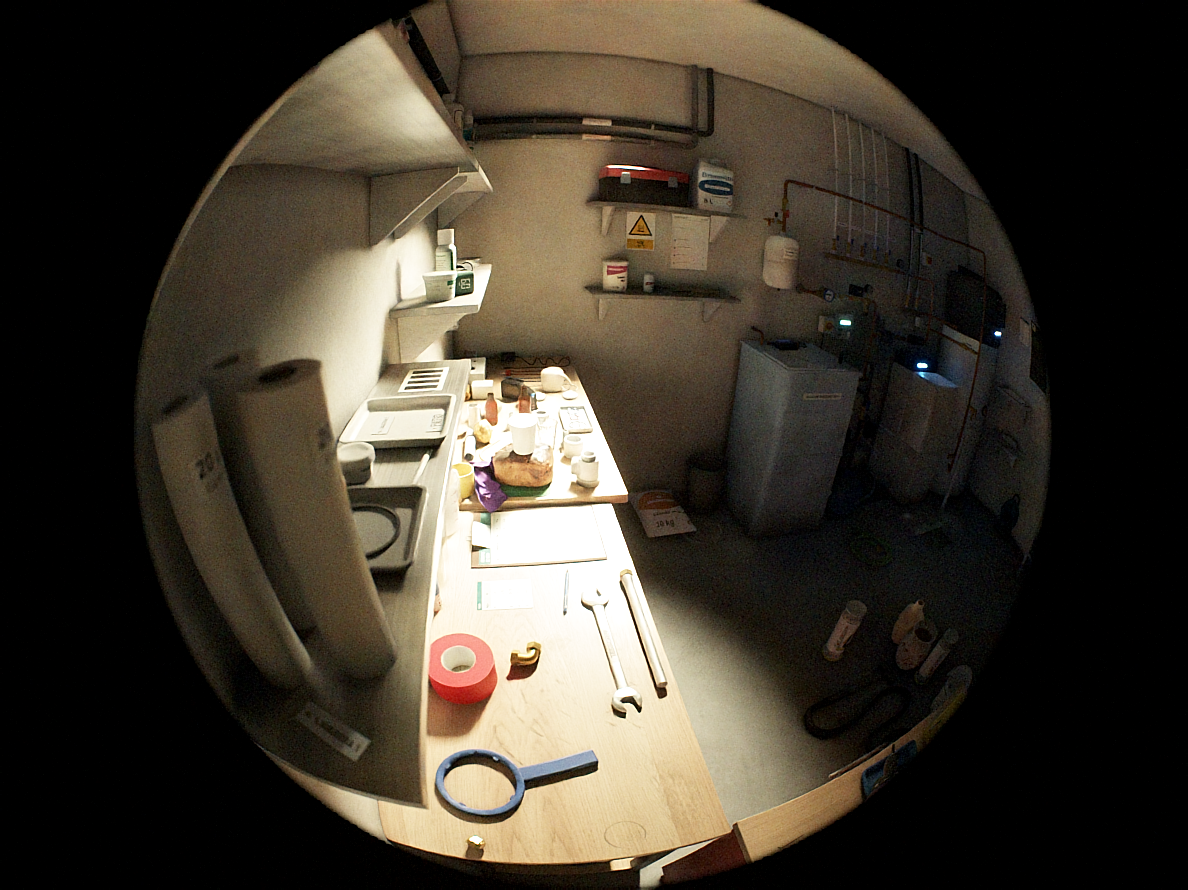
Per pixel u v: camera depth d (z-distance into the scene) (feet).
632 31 4.637
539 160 6.653
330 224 1.981
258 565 0.877
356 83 0.634
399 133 1.324
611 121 6.351
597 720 2.305
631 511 9.184
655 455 9.369
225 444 0.866
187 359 0.869
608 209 6.760
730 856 1.480
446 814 1.590
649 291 7.439
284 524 0.809
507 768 1.961
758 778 4.010
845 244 8.036
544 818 1.667
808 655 5.790
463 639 2.578
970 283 7.286
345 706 0.935
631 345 8.310
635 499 9.126
